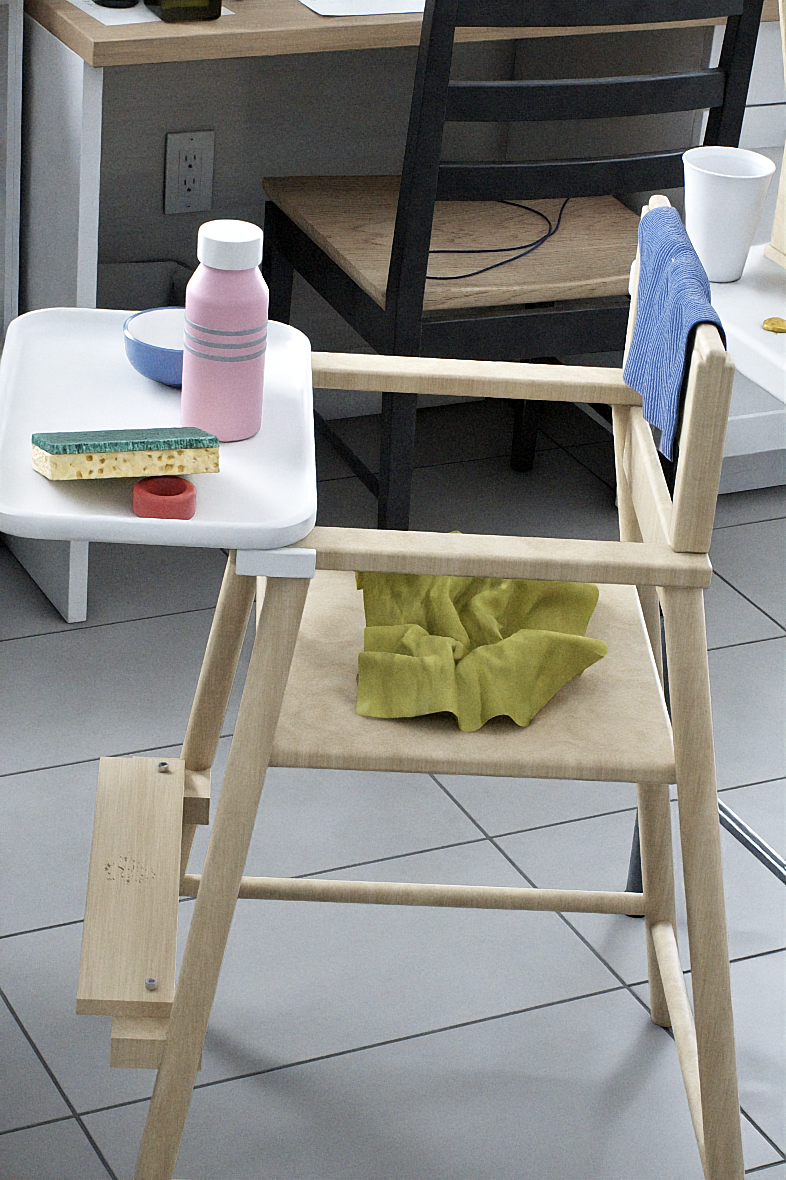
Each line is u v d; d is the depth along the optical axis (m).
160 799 2.626
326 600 2.474
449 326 3.437
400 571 2.171
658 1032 2.901
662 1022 2.905
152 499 2.149
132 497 2.197
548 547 2.190
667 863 2.793
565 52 3.952
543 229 3.670
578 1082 2.816
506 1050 2.854
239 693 3.457
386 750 2.255
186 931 2.997
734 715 3.503
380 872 3.127
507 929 3.046
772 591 3.814
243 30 3.291
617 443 2.533
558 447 4.181
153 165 3.900
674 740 2.254
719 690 3.557
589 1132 2.746
